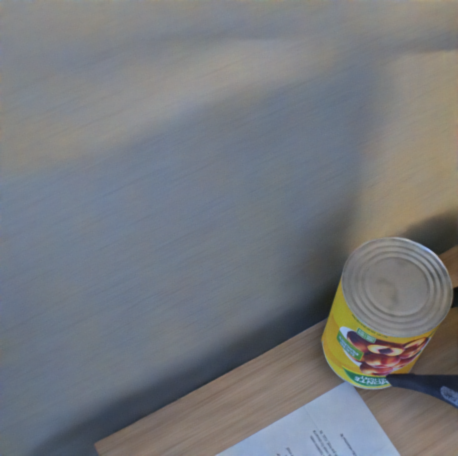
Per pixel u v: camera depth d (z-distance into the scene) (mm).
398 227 576
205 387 567
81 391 497
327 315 669
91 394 512
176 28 261
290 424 553
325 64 332
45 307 374
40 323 385
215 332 544
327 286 599
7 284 337
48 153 278
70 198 310
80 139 282
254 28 284
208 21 267
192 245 409
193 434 548
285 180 406
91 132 282
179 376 583
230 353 605
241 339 591
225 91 309
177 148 324
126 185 326
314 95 349
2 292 340
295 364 579
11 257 321
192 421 553
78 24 233
